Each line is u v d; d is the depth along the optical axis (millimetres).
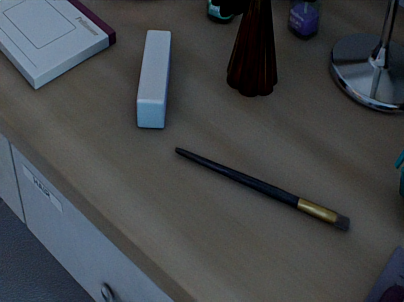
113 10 610
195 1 630
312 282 393
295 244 415
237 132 491
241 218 429
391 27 522
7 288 731
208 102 515
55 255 552
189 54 562
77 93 514
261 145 482
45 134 477
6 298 720
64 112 496
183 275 392
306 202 430
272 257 406
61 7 589
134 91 520
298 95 529
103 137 478
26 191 534
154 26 592
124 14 605
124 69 541
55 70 523
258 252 408
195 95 521
